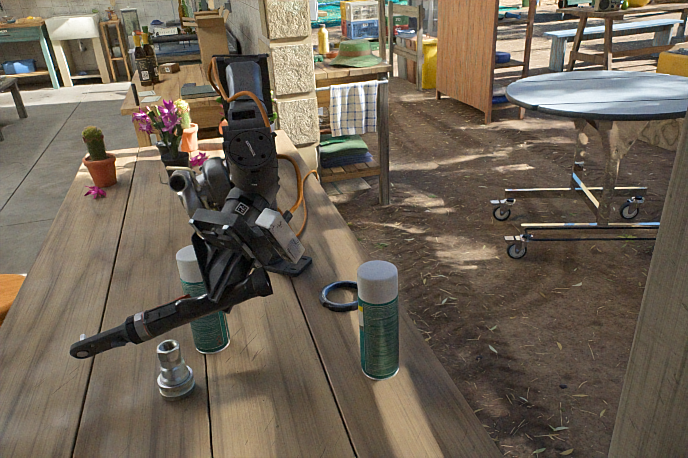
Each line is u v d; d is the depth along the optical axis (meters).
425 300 2.466
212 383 0.874
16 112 6.382
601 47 8.278
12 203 3.809
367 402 0.818
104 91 7.286
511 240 2.698
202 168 1.371
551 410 1.843
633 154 4.030
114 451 0.763
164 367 0.829
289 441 0.759
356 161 3.355
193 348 0.958
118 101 6.677
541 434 1.755
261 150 0.678
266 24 2.498
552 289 2.496
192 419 0.807
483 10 4.690
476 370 2.037
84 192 1.678
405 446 0.741
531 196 3.073
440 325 2.294
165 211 1.514
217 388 0.863
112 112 6.162
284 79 2.612
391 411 0.799
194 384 0.866
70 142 5.132
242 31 3.663
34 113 6.295
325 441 0.756
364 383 0.855
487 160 4.090
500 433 1.765
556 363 2.048
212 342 0.929
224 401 0.836
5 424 0.822
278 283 1.137
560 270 2.638
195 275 0.869
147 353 0.953
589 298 2.417
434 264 2.752
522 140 4.475
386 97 3.143
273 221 0.660
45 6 7.719
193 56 3.876
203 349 0.935
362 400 0.822
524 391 1.928
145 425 0.802
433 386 0.841
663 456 0.526
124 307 1.088
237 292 0.663
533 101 2.450
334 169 3.303
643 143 4.242
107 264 1.253
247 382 0.871
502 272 2.651
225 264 0.678
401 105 5.776
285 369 0.894
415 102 5.855
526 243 2.687
